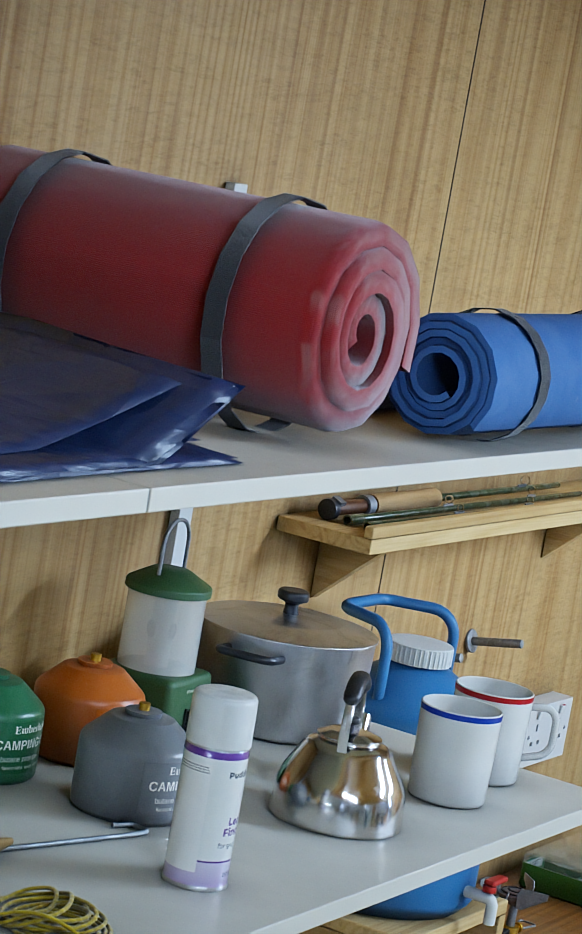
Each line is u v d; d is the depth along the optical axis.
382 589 3.405
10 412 2.005
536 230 3.557
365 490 3.306
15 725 2.484
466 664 3.672
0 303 2.322
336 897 2.337
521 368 2.430
